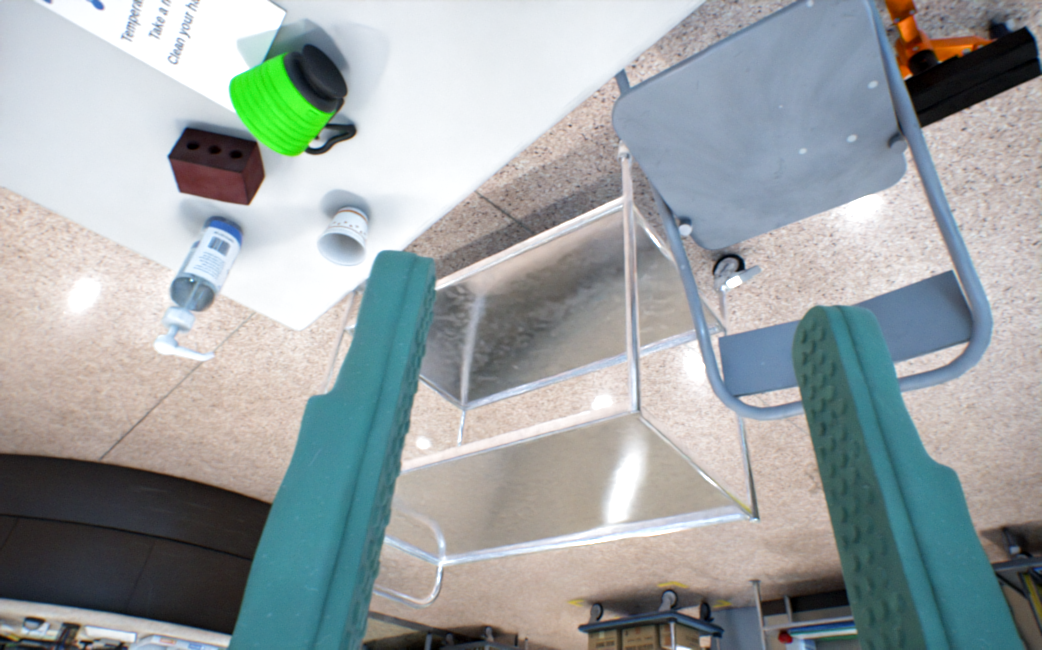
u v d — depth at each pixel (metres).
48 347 2.500
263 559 0.085
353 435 0.097
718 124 0.966
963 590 0.092
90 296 2.210
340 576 0.085
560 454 1.233
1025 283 1.837
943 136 1.474
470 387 2.047
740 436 1.498
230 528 3.503
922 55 1.200
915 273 1.837
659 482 1.304
